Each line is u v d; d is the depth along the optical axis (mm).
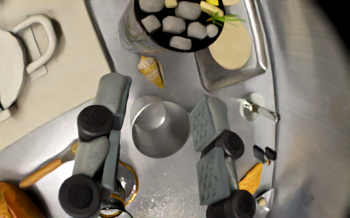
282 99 329
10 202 215
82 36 193
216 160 69
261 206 499
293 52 242
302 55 225
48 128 244
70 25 182
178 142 242
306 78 241
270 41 283
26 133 218
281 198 448
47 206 294
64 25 180
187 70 270
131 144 293
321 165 267
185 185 361
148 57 228
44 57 172
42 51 184
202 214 419
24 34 163
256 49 280
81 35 192
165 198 360
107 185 52
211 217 69
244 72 290
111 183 52
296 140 328
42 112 215
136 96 265
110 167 55
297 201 373
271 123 367
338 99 185
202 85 267
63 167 275
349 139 181
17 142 235
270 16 244
